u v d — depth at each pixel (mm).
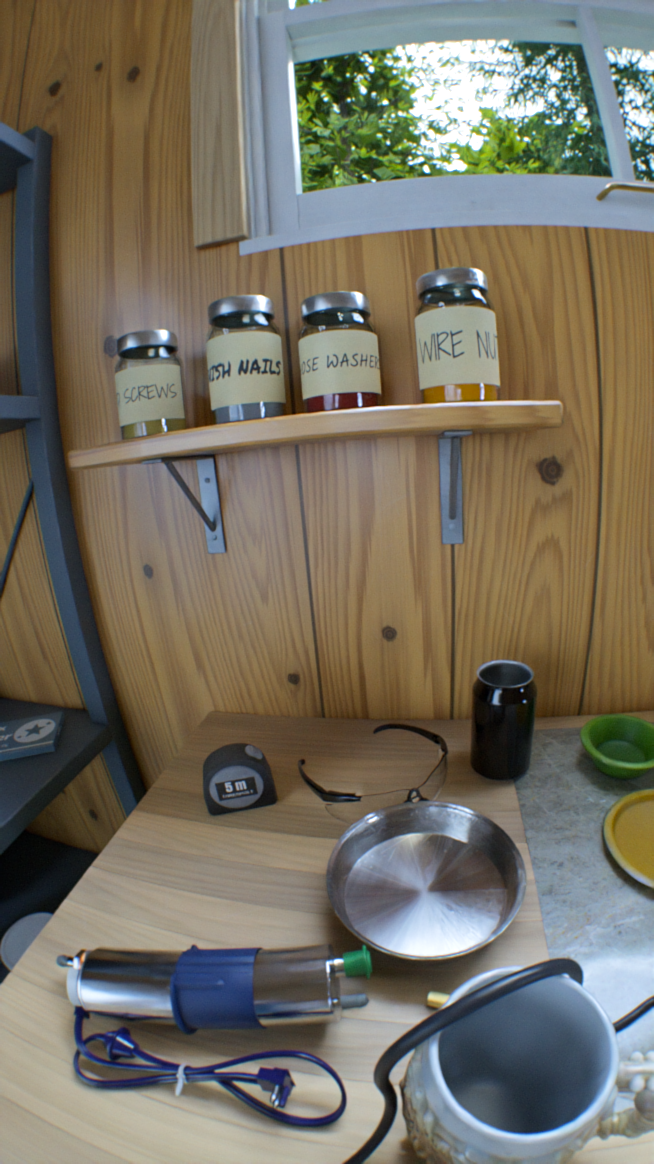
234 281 450
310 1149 139
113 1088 161
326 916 301
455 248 404
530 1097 147
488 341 341
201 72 357
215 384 385
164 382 401
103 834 769
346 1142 143
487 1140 78
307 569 534
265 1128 151
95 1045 189
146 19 342
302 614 551
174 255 449
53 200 443
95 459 378
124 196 433
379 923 282
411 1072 114
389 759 492
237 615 567
